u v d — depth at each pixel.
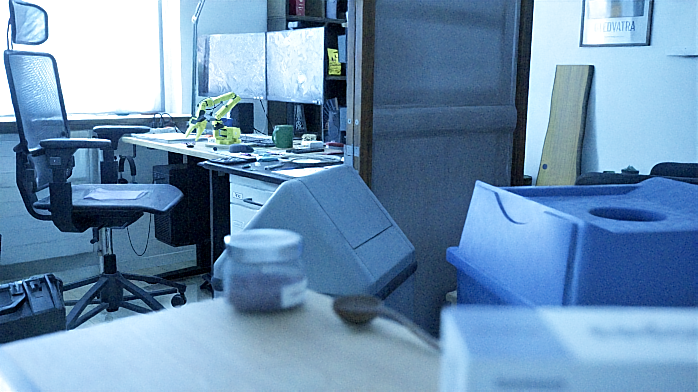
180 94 3.838
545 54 4.092
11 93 2.552
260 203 2.272
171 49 3.866
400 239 1.649
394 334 0.613
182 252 3.960
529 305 1.127
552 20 4.035
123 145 3.660
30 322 2.143
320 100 2.937
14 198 3.274
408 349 0.580
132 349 0.570
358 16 1.819
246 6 4.023
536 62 4.144
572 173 3.911
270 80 3.315
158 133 3.519
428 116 2.000
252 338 0.598
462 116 2.079
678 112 3.540
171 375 0.522
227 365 0.542
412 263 1.657
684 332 0.306
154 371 0.529
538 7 4.097
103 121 3.432
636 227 1.171
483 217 1.358
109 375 0.521
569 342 0.292
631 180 2.609
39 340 0.586
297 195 1.413
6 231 3.271
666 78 3.569
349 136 1.896
